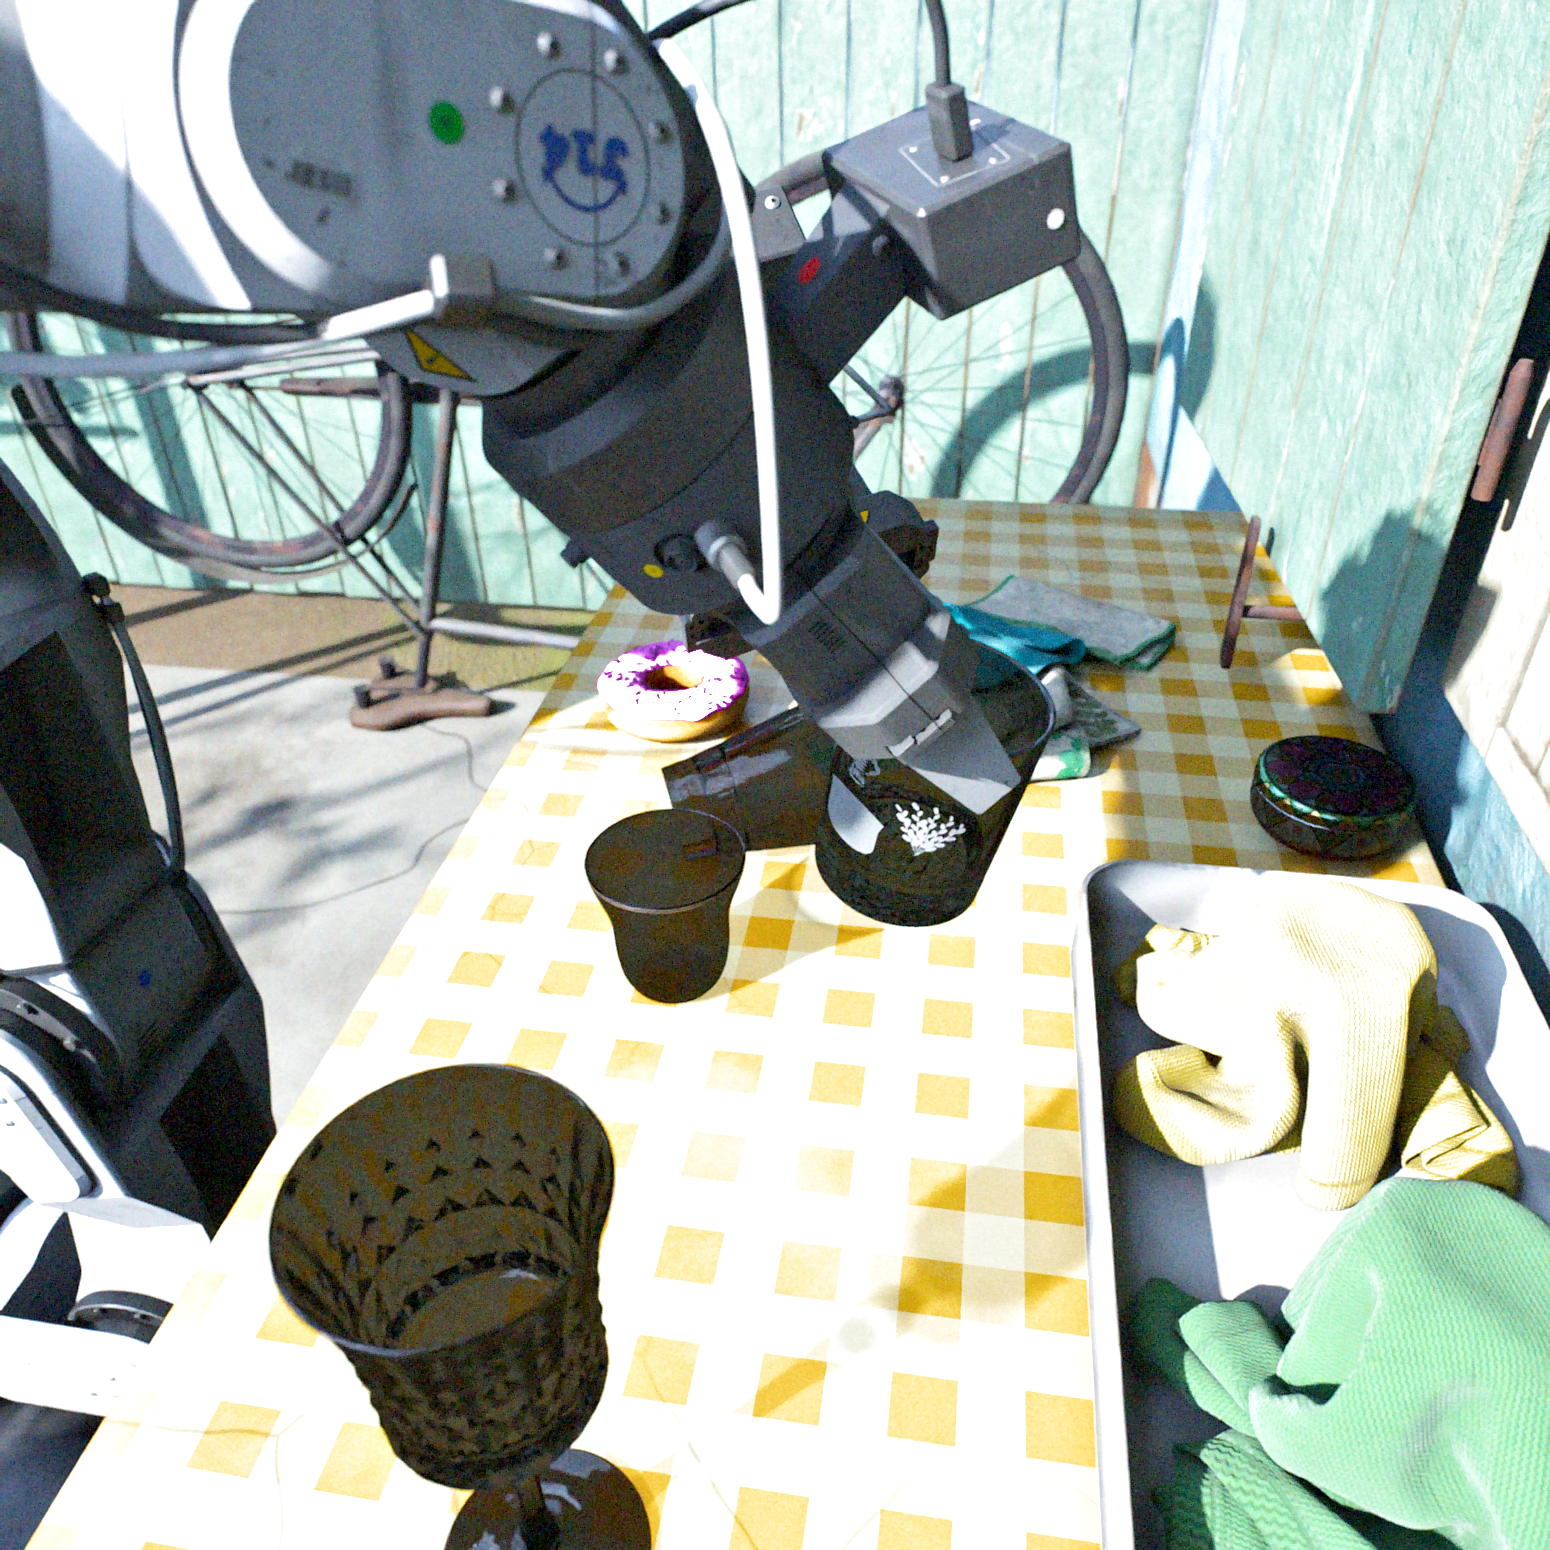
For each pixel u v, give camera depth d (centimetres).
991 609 95.5
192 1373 46.3
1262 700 85.4
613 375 30.5
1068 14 184.4
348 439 244.7
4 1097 71.8
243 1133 94.4
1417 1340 35.6
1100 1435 42.4
